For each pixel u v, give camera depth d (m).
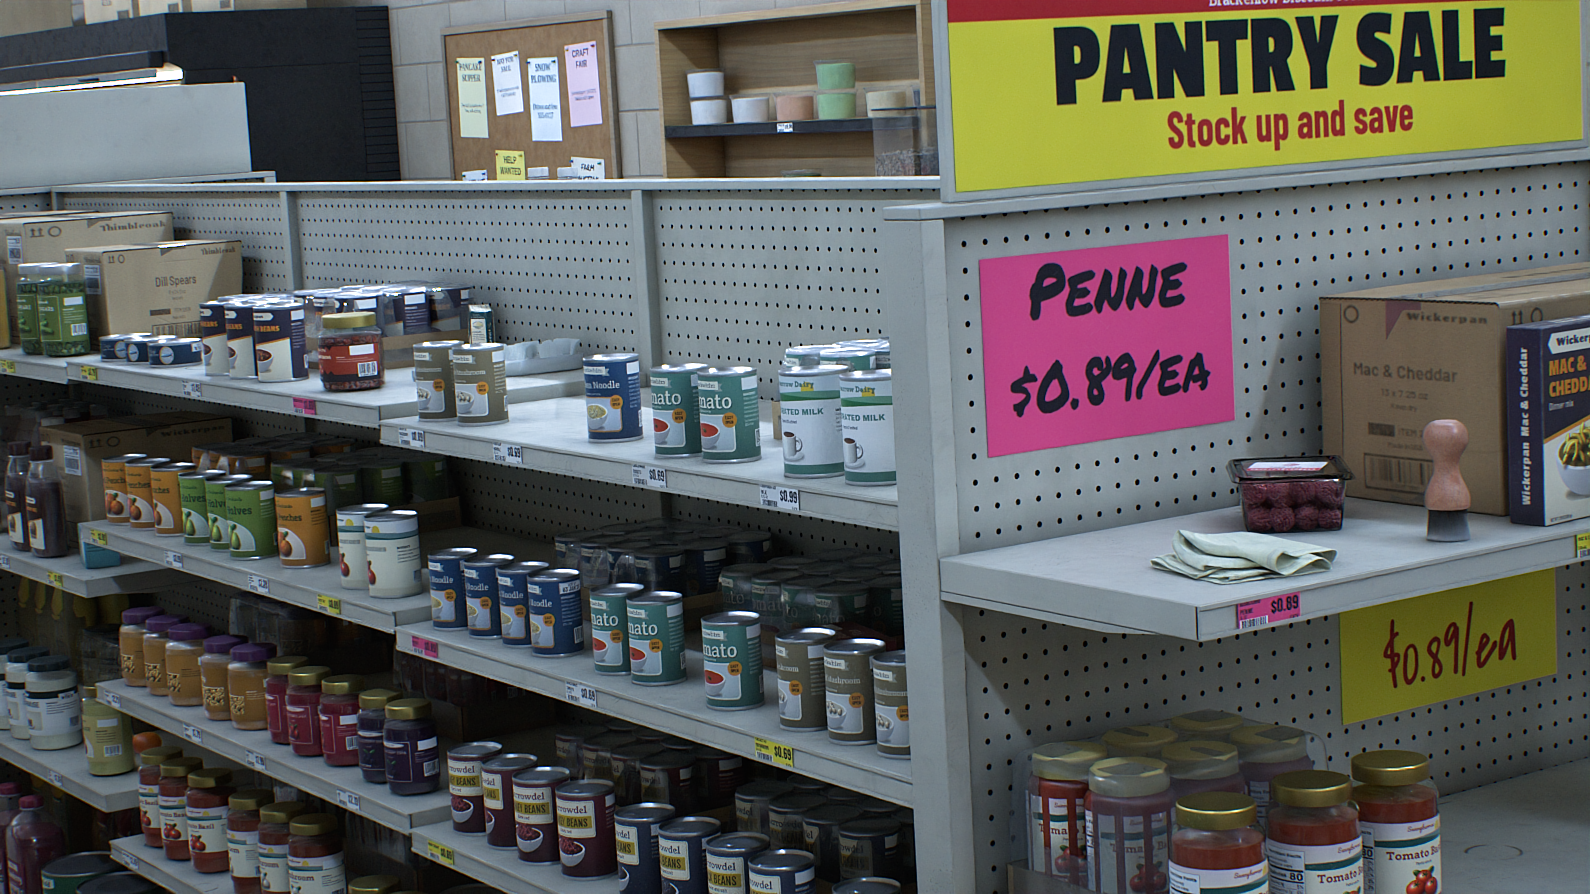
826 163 7.734
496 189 4.209
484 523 4.417
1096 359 2.708
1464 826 2.888
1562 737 3.141
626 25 8.579
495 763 3.627
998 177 2.611
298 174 9.793
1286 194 2.834
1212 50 2.749
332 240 4.767
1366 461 2.784
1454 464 2.523
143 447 5.056
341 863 4.206
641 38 8.514
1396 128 2.902
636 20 8.526
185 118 6.081
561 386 3.826
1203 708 2.826
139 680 4.684
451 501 4.409
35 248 5.126
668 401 3.101
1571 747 3.151
